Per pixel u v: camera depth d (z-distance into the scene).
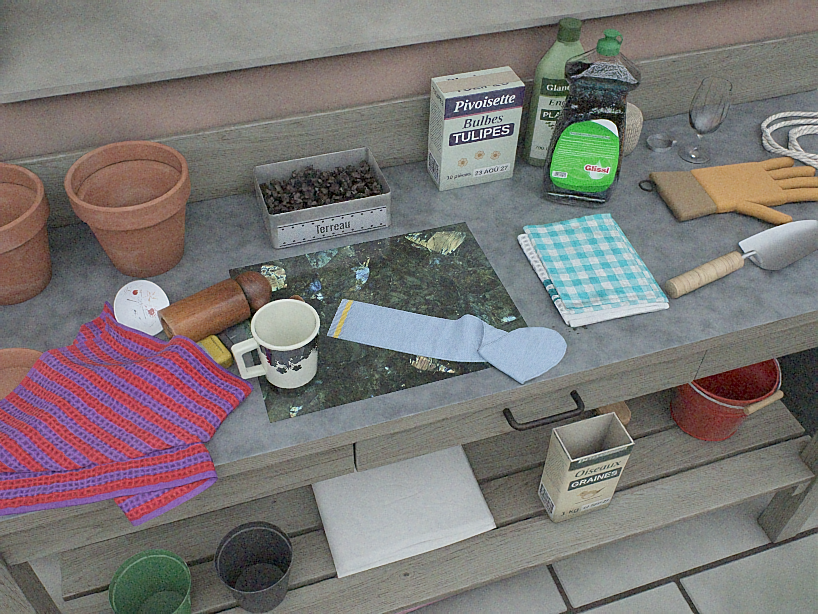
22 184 1.074
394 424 0.972
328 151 1.252
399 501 1.522
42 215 1.021
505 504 1.566
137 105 1.111
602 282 1.114
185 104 1.132
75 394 0.939
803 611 1.699
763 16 1.359
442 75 1.236
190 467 0.898
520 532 1.525
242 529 1.401
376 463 1.069
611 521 1.545
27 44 1.089
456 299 1.103
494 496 1.578
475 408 1.005
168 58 1.080
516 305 1.099
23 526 0.879
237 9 1.170
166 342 1.012
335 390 0.988
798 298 1.120
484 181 1.287
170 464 0.902
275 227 1.138
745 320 1.089
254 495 1.034
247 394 0.972
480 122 1.203
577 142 1.176
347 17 1.168
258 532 1.412
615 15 1.262
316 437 0.941
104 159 1.101
